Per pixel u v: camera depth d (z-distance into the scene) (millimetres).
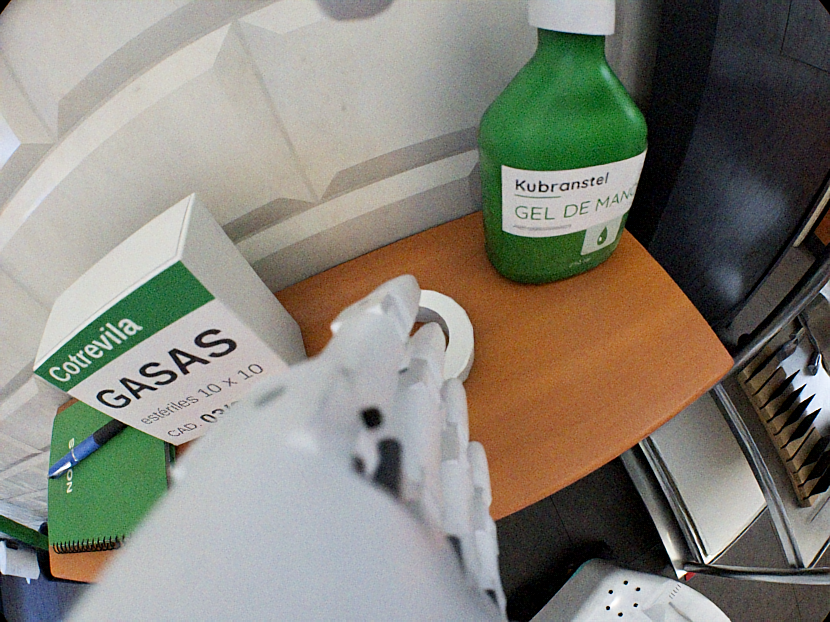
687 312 139
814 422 265
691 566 428
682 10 84
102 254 130
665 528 522
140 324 87
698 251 247
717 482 491
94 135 89
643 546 607
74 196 101
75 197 101
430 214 198
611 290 156
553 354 144
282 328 148
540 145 102
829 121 167
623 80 156
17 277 106
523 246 142
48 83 58
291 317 169
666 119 138
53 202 95
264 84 113
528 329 154
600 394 129
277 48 101
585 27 71
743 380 341
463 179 185
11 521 286
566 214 124
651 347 135
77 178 96
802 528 193
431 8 105
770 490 254
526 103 98
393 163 166
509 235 140
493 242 156
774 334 230
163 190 125
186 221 90
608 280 159
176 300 88
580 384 134
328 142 143
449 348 140
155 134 104
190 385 119
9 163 67
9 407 161
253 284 132
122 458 140
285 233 175
